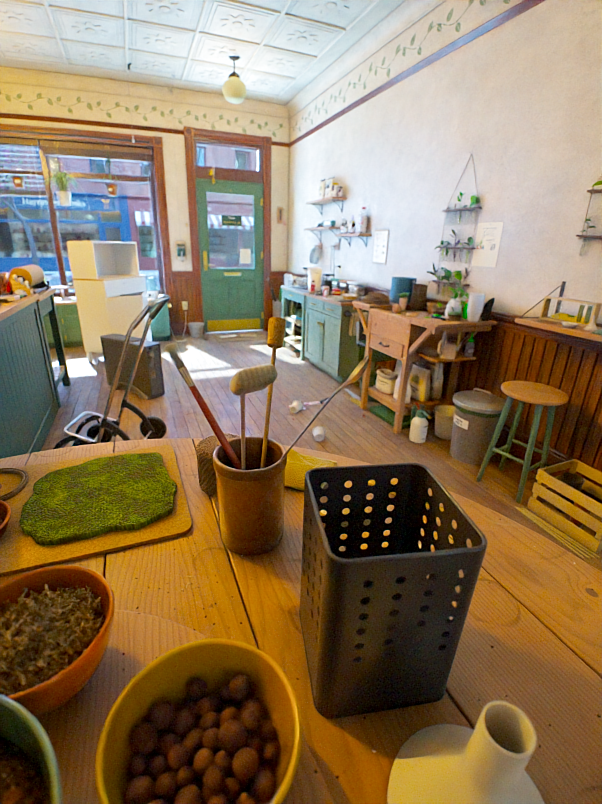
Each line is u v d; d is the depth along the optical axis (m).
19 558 0.449
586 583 0.446
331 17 3.018
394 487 0.376
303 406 3.296
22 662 0.262
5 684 0.243
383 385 3.060
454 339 2.698
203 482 0.592
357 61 3.593
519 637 0.381
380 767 0.278
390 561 0.251
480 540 0.279
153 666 0.253
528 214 2.246
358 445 2.669
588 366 2.024
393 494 0.610
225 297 5.799
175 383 3.746
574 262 2.036
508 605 0.418
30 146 4.433
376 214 3.668
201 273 5.539
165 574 0.446
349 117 3.881
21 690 0.247
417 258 3.210
